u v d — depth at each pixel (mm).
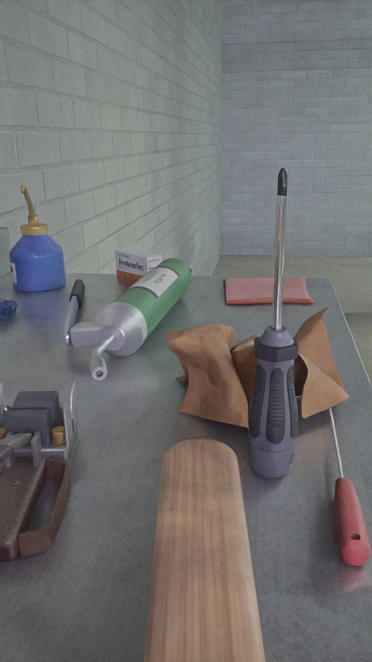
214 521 252
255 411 364
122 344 567
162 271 728
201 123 3636
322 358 503
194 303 784
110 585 291
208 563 227
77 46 1330
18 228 1053
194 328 469
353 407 476
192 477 285
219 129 4844
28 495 341
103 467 395
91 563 306
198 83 3428
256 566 302
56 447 384
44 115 1154
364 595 282
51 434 391
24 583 293
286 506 350
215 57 4325
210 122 4145
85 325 585
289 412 361
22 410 386
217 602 208
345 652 251
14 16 1007
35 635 262
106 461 403
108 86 1587
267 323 694
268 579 293
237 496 271
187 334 463
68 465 372
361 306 3736
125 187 1810
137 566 303
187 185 3132
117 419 463
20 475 360
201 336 459
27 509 331
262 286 836
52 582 293
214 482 280
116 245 1729
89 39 1413
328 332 659
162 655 188
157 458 405
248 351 427
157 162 2297
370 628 263
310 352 500
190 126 3165
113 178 1670
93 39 1444
